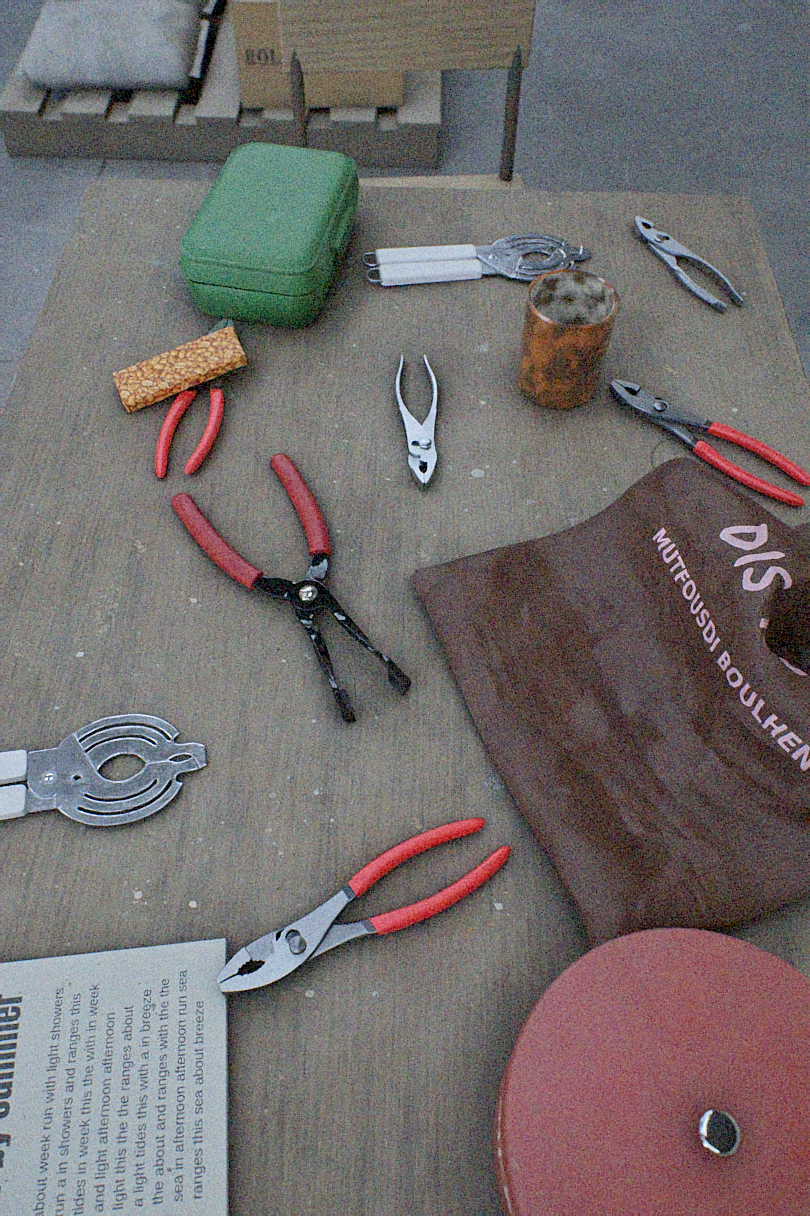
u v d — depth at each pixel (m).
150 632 0.725
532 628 0.716
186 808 0.643
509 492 0.811
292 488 0.796
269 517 0.792
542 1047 0.480
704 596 0.665
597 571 0.755
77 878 0.615
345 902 0.596
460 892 0.603
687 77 2.707
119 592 0.746
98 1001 0.565
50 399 0.869
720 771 0.650
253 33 2.206
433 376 0.879
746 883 0.599
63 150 2.412
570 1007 0.491
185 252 0.885
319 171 0.955
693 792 0.650
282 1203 0.515
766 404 0.877
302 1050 0.558
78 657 0.711
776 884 0.599
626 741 0.674
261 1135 0.533
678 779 0.657
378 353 0.911
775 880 0.600
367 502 0.803
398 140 2.365
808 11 2.949
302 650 0.717
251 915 0.603
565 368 0.826
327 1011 0.571
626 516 0.752
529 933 0.599
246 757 0.666
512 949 0.593
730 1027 0.486
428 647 0.720
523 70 2.719
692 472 0.724
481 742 0.675
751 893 0.596
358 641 0.703
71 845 0.628
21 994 0.567
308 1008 0.572
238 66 2.265
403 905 0.608
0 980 0.571
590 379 0.847
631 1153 0.453
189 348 0.869
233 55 2.498
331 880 0.616
